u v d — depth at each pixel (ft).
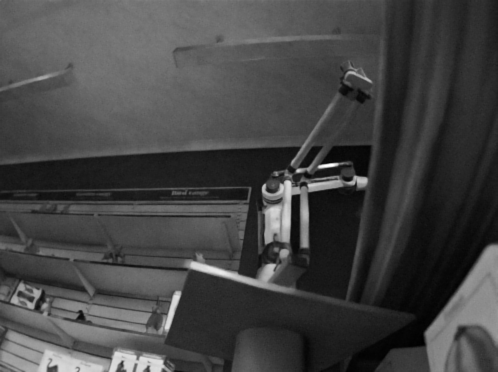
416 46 1.044
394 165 1.472
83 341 4.878
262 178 7.886
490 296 0.910
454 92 1.201
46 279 5.897
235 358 1.956
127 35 7.089
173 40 7.155
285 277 2.001
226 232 5.772
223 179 8.017
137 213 7.355
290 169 2.514
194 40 7.135
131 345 4.455
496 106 1.208
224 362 4.594
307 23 6.662
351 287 2.295
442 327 1.270
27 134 9.453
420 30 0.981
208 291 1.714
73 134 9.325
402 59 1.142
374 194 1.637
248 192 7.408
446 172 1.491
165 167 8.689
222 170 8.298
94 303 5.531
